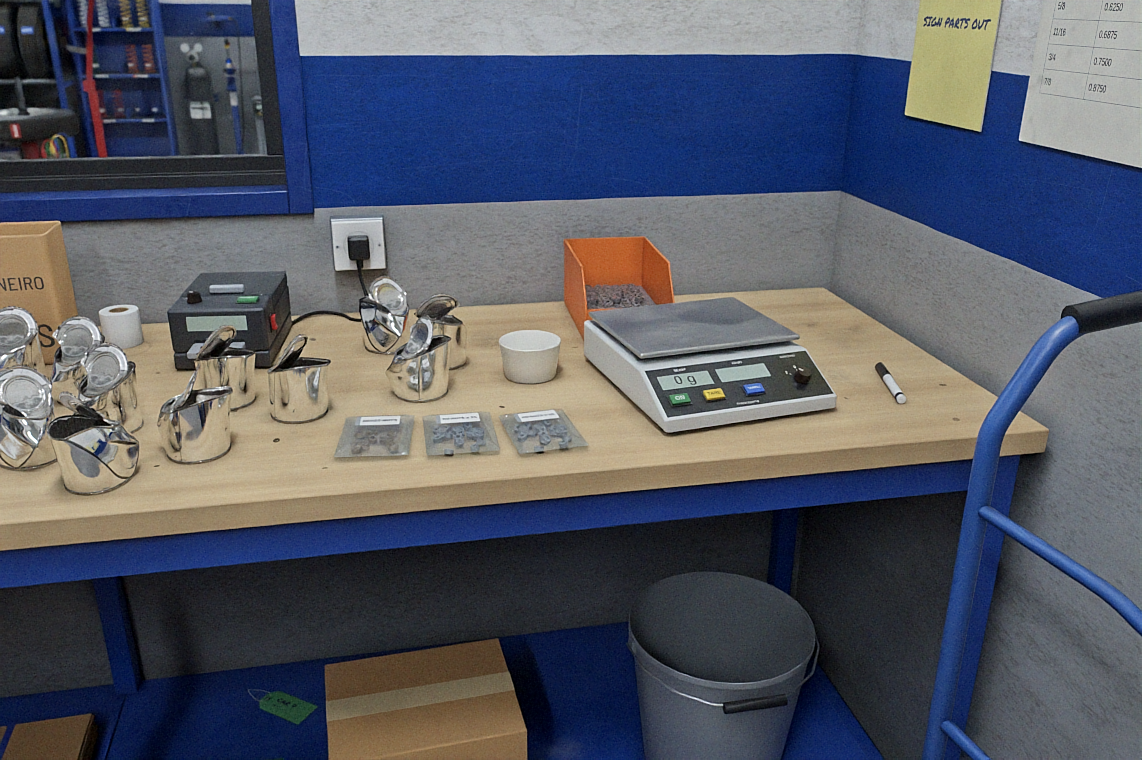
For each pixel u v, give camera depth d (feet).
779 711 5.062
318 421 4.210
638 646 5.121
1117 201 3.803
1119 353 3.848
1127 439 3.838
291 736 5.773
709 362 4.340
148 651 6.197
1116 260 3.829
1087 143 3.920
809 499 4.161
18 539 3.423
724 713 4.848
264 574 6.167
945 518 5.132
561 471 3.790
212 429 3.812
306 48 5.092
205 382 4.261
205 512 3.532
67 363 4.292
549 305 5.802
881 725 5.977
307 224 5.424
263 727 5.841
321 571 6.243
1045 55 4.123
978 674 4.937
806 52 5.654
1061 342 3.190
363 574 6.315
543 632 6.733
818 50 5.665
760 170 5.862
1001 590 4.702
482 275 5.742
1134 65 3.655
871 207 5.663
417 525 3.813
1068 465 4.180
